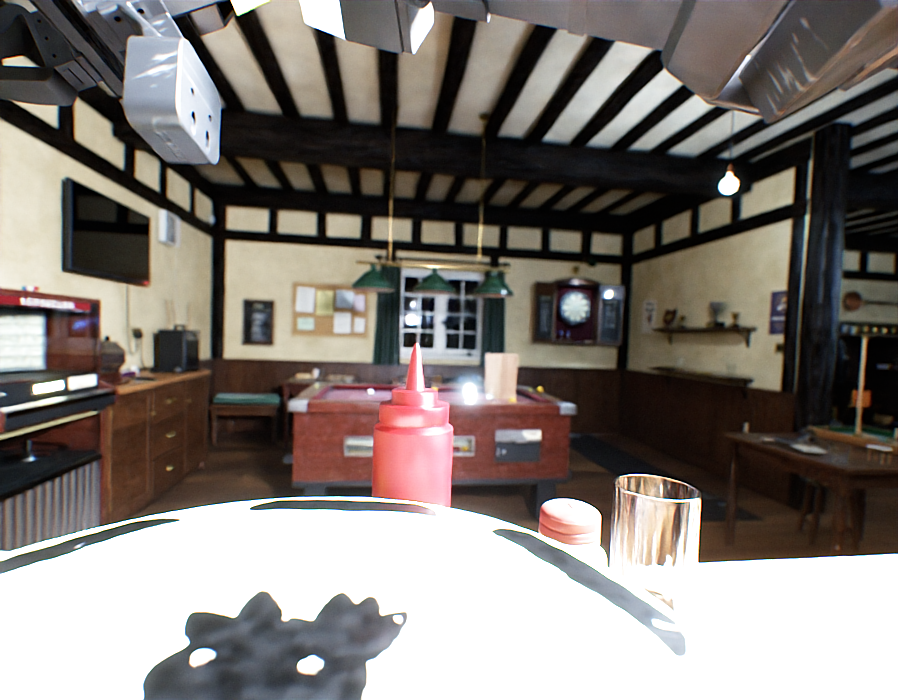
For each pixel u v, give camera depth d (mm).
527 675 136
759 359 4018
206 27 259
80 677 129
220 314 5506
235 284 5526
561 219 5961
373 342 5798
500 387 3587
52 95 265
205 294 5214
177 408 3508
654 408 5555
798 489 3583
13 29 261
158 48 215
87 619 155
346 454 2934
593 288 6181
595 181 4021
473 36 2547
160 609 162
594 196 5220
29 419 1876
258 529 229
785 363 3742
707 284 4698
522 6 236
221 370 5548
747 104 249
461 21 2416
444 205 5727
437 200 5726
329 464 2924
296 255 5613
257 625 155
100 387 2467
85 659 136
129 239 3454
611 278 6227
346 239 5682
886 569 448
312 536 223
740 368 4230
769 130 3568
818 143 3512
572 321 6119
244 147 3536
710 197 4661
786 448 2552
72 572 184
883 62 217
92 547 205
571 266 6136
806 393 3539
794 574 432
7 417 1763
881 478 2240
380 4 250
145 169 3860
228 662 137
